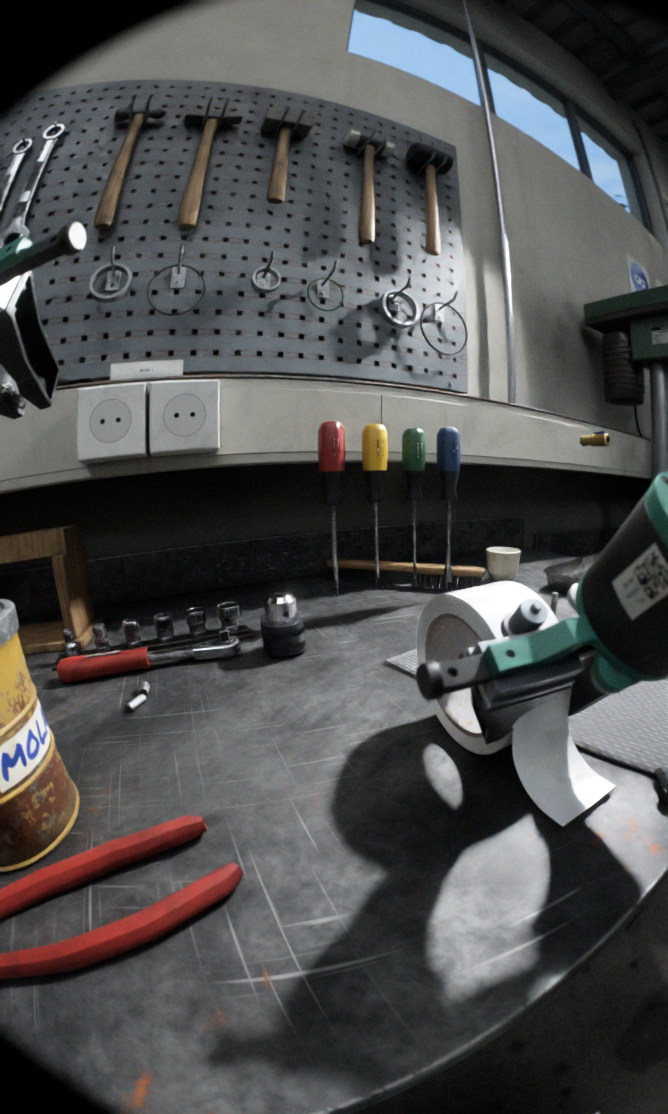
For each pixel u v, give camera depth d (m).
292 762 0.237
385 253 0.660
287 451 0.510
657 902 0.745
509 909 0.133
